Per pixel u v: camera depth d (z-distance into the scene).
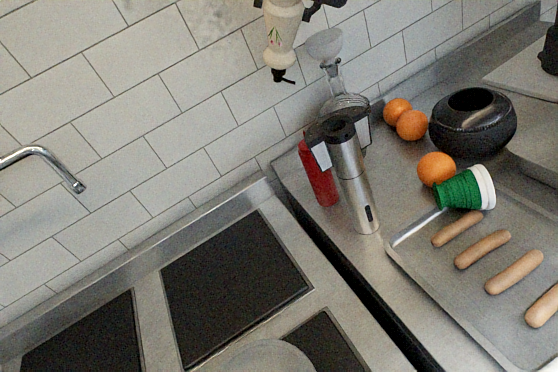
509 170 0.753
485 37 1.052
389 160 0.902
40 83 0.671
